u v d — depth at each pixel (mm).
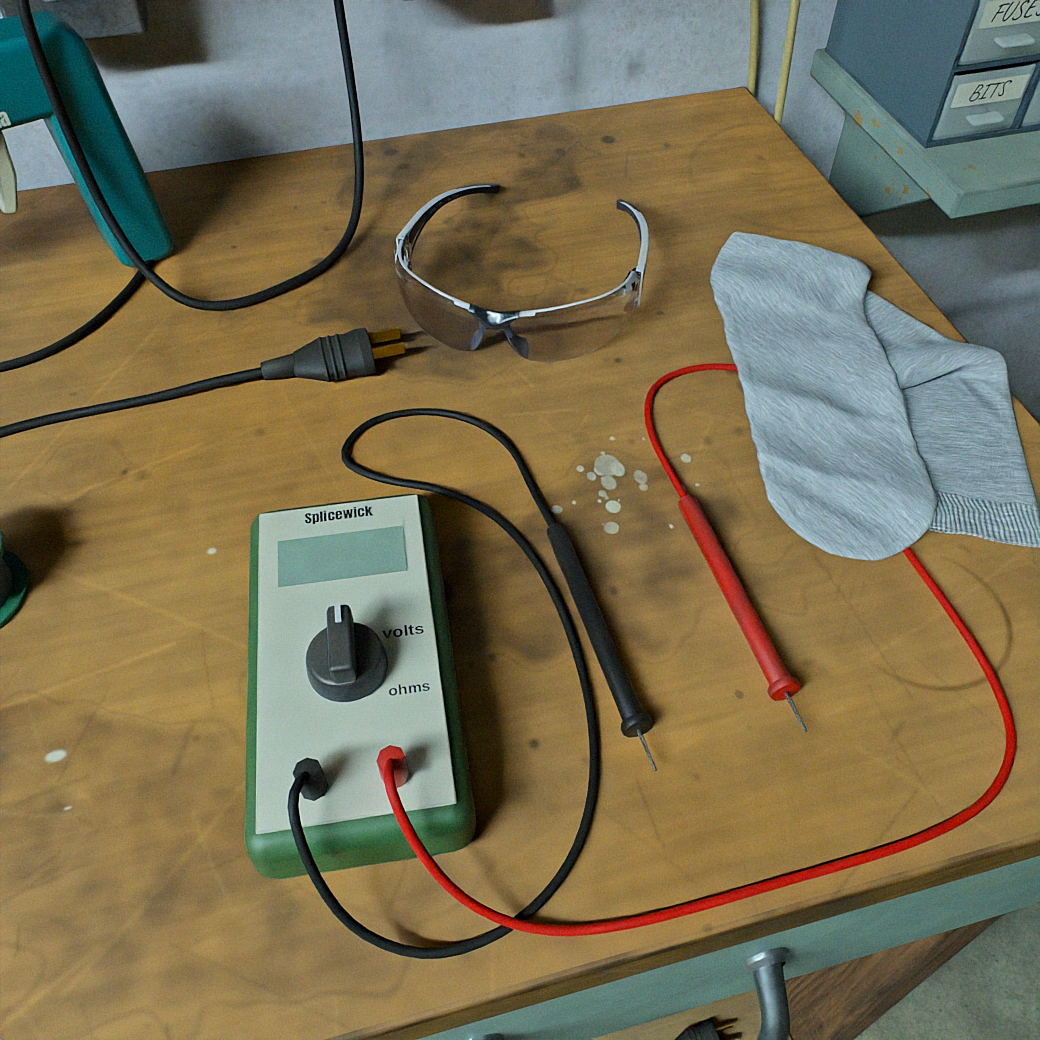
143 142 634
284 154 659
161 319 547
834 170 789
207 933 335
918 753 376
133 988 324
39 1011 320
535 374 516
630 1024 452
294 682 359
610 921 334
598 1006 406
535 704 390
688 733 382
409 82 651
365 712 351
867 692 393
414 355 526
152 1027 316
